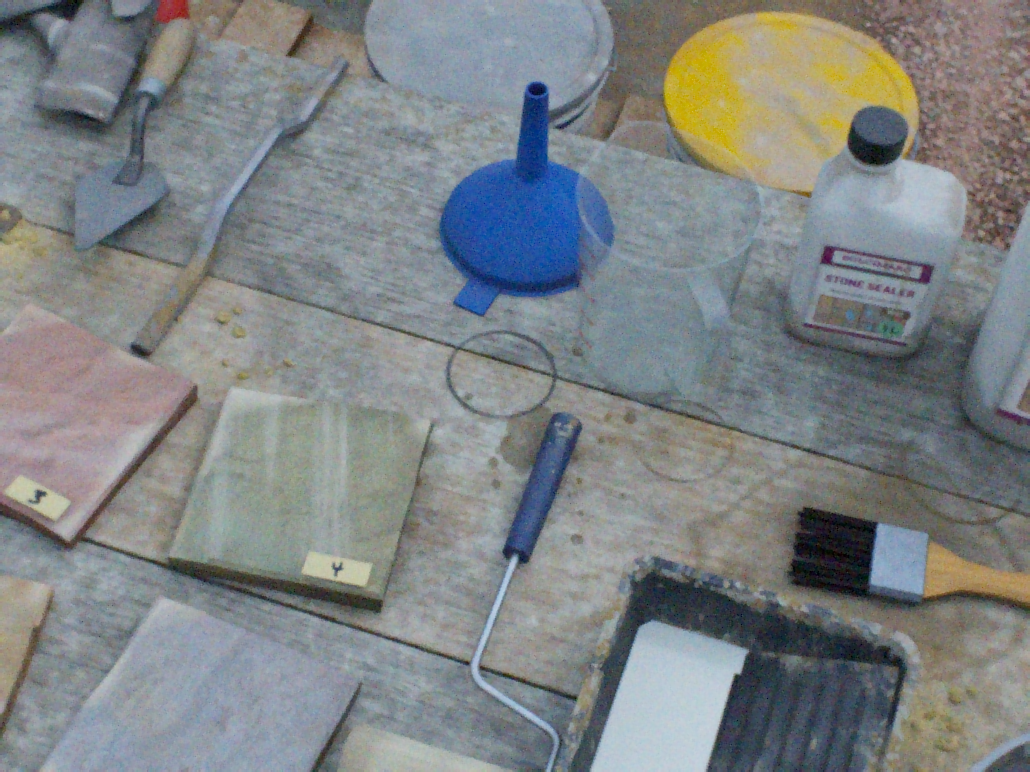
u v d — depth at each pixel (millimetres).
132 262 1249
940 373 1220
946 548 1136
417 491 1145
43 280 1236
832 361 1223
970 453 1181
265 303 1232
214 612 1086
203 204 1285
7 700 1027
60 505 1099
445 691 1060
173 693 1030
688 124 1987
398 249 1267
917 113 2013
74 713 1042
